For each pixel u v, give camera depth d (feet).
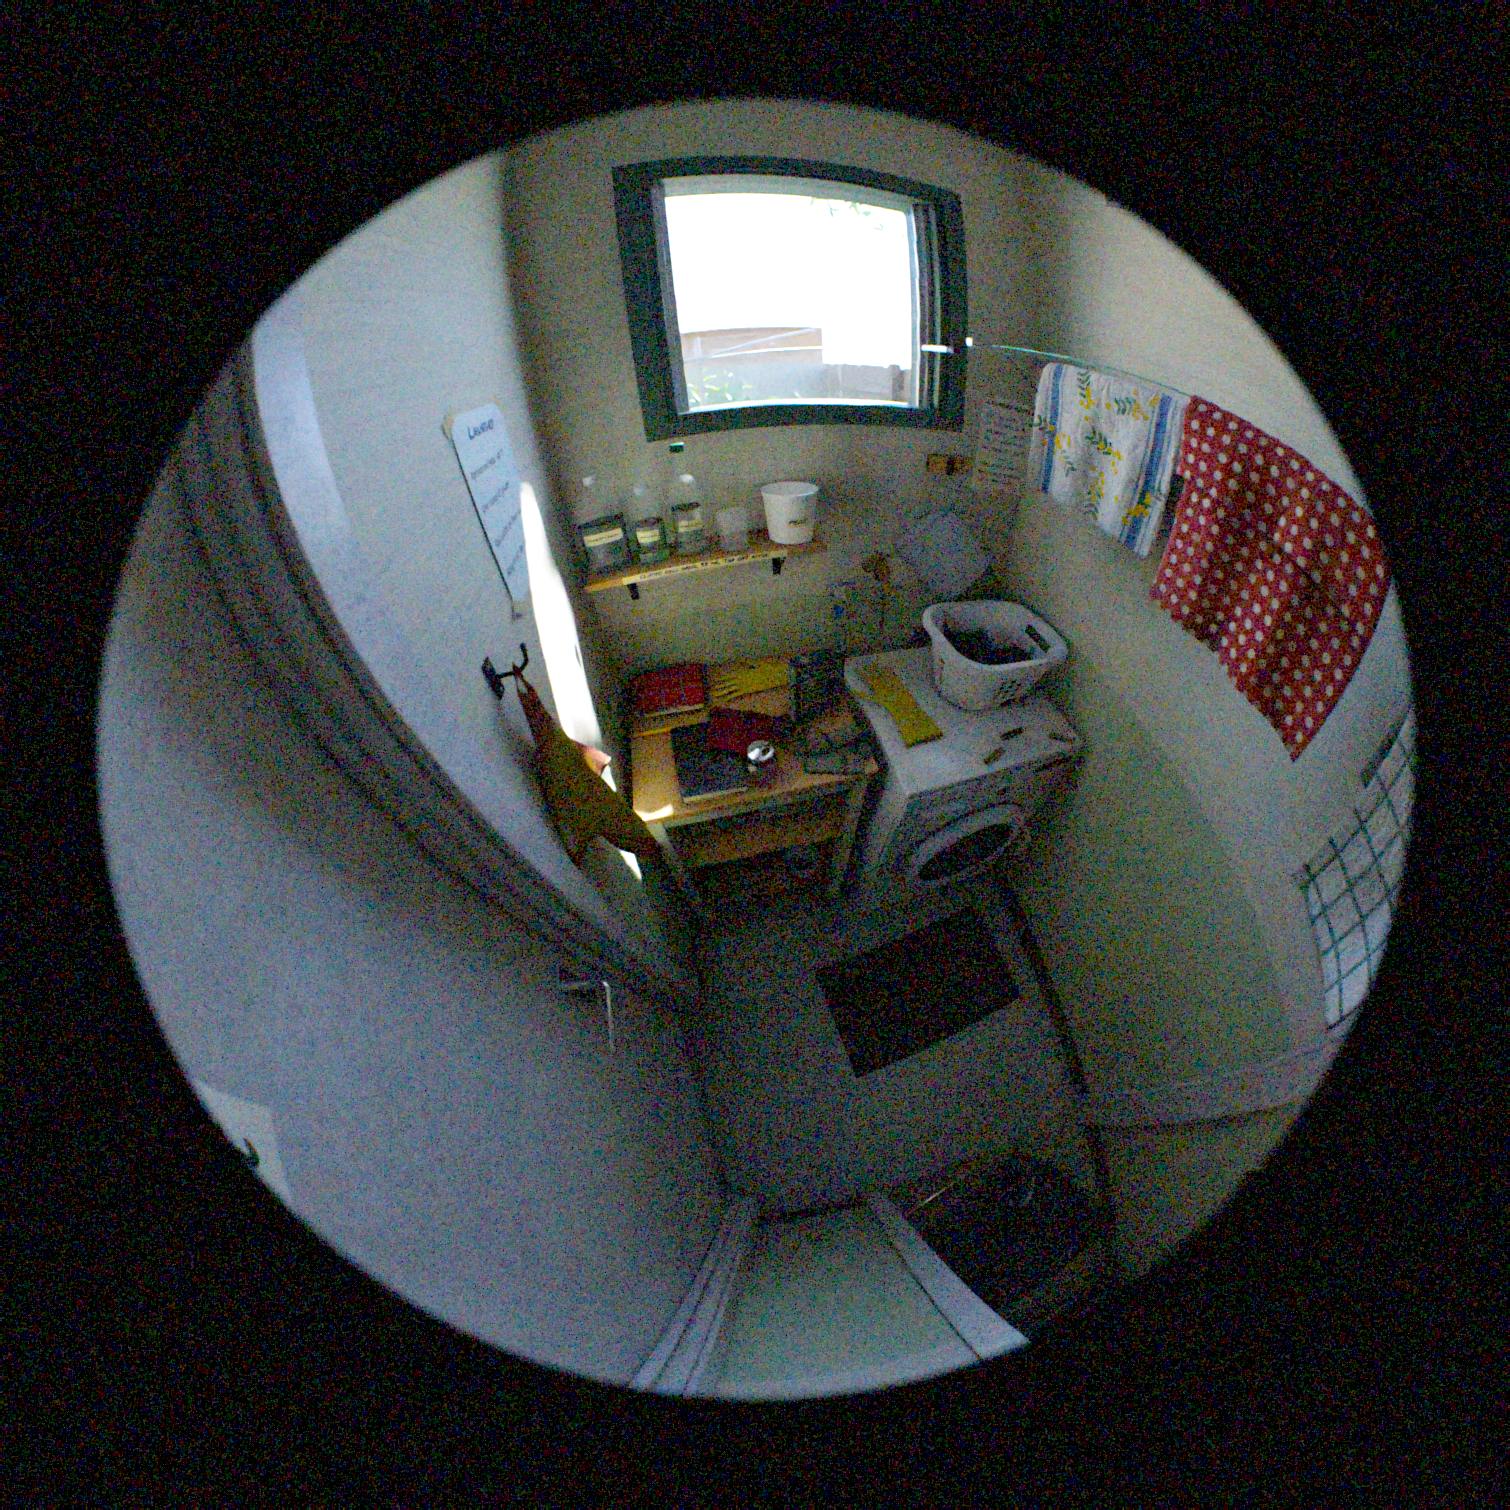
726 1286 1.072
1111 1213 1.397
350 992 0.575
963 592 4.073
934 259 1.472
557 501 2.518
